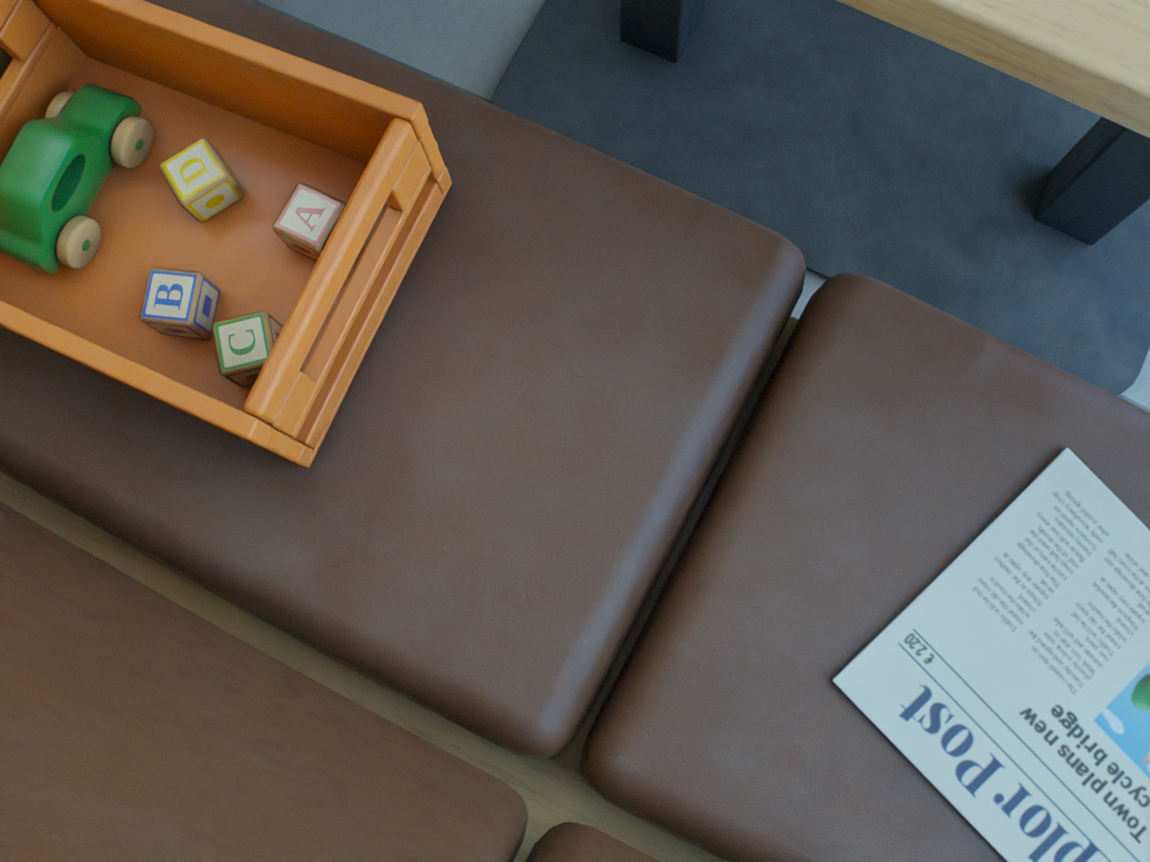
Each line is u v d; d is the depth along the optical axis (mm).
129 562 742
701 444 664
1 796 335
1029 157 1147
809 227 1141
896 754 624
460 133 701
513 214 690
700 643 639
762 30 1183
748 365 675
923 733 620
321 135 665
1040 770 614
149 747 424
